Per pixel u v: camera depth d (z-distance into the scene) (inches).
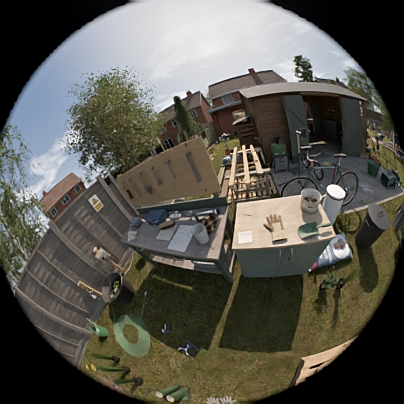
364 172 41.04
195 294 52.23
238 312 37.35
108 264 71.63
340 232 36.40
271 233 30.14
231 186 66.68
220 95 474.34
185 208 56.58
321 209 26.00
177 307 48.09
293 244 24.21
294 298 30.40
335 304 14.55
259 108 93.32
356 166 52.20
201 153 37.54
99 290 55.98
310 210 27.13
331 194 36.56
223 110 390.92
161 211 56.73
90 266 56.96
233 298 44.07
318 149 108.69
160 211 57.13
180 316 43.18
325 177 71.20
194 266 59.17
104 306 52.44
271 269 37.02
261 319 30.29
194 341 30.00
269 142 113.09
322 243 21.30
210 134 362.95
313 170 85.65
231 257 55.55
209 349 25.04
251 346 21.07
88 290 46.18
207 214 48.67
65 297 28.10
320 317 15.43
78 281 43.86
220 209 47.94
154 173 48.68
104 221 77.52
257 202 42.34
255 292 42.09
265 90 86.37
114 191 96.88
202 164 40.04
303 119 78.27
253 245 29.98
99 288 56.77
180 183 48.17
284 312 27.85
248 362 14.31
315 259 26.57
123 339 29.78
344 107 38.44
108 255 69.79
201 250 35.80
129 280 71.78
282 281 39.92
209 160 38.36
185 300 50.39
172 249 40.33
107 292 54.09
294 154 101.34
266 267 36.61
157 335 34.42
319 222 23.73
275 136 95.47
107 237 77.24
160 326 39.31
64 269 37.54
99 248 68.62
